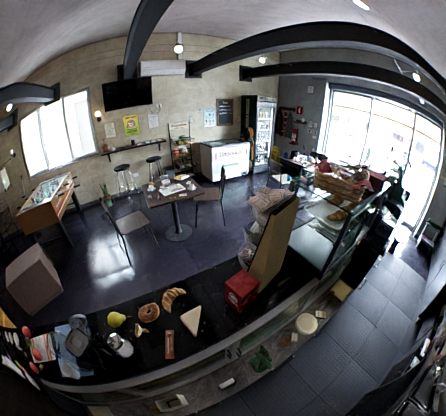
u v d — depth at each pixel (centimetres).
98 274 194.4
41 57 76.9
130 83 256.7
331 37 84.9
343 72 183.9
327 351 122.5
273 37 131.0
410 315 123.1
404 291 154.7
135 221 214.4
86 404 44.2
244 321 71.9
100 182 331.3
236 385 78.9
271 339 103.4
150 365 53.5
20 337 34.3
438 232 172.3
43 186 243.5
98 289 176.1
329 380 98.5
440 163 155.4
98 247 235.1
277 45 133.3
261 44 148.1
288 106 434.1
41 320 119.4
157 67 260.1
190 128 381.3
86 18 65.9
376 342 115.0
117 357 53.6
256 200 65.5
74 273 190.0
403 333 108.6
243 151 404.9
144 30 83.4
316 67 217.3
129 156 341.3
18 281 102.8
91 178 316.1
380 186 81.1
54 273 162.9
